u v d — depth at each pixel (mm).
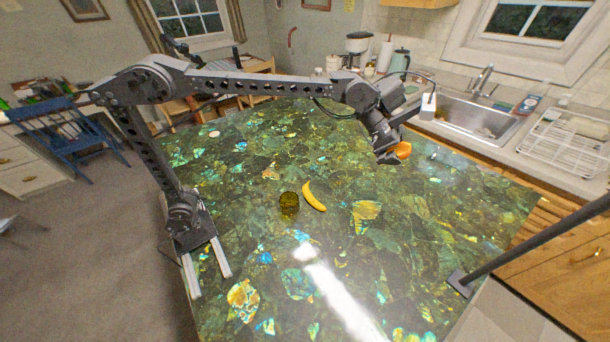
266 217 775
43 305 1342
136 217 1826
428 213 766
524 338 1149
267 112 1383
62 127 1806
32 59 1921
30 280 1460
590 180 821
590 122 1017
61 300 1361
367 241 693
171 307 1311
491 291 1321
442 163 962
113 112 373
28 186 1971
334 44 2208
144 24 2144
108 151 2566
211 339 516
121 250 1604
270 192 865
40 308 1330
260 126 1255
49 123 1825
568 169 836
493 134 1299
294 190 869
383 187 866
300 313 550
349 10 1884
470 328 1188
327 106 1420
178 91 368
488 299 1290
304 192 828
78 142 1937
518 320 1209
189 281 599
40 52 1927
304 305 563
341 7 1937
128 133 407
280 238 711
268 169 970
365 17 1788
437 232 709
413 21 1511
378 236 705
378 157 510
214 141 1153
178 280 1429
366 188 865
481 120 1319
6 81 1897
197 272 636
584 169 836
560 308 1089
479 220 738
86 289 1405
